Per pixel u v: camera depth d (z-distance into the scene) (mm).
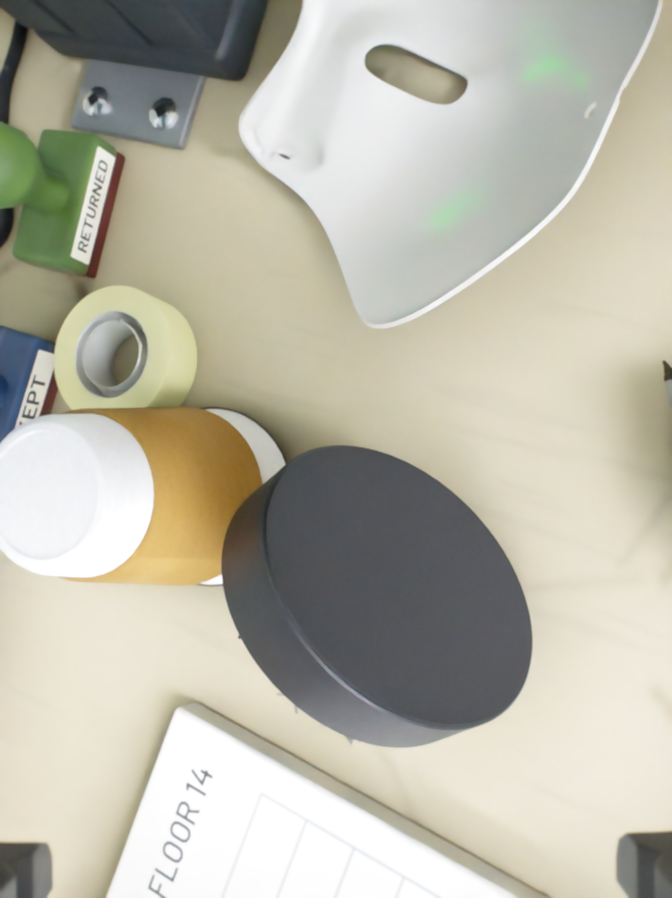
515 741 281
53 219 343
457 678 237
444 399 300
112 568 237
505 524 288
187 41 314
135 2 296
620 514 275
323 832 287
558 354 287
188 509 247
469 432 295
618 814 267
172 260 346
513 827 279
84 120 364
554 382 286
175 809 308
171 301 345
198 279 341
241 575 226
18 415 344
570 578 279
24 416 346
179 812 308
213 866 301
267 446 301
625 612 272
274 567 218
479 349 297
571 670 276
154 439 241
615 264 282
